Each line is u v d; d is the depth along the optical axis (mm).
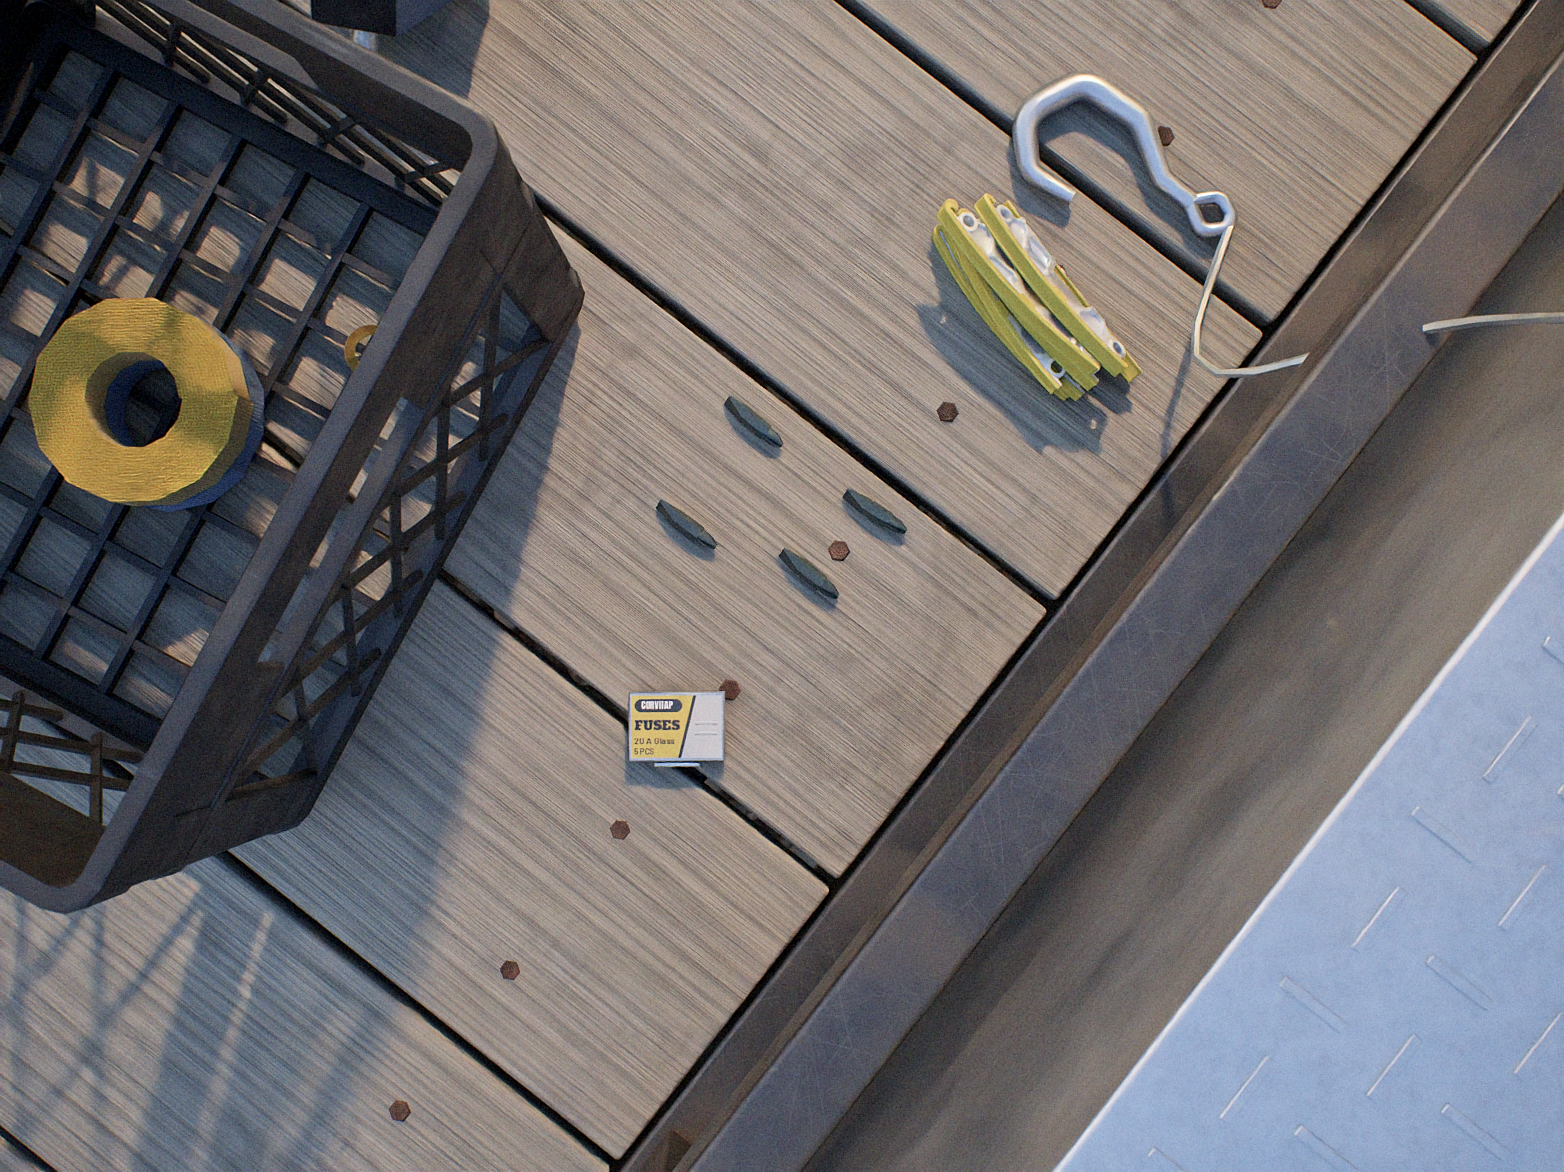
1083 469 884
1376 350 733
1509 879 560
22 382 875
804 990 874
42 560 886
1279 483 732
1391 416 903
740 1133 726
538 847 880
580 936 878
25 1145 879
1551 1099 558
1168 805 760
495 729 882
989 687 908
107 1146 877
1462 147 884
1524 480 636
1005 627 882
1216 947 569
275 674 679
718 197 890
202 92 877
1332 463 732
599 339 888
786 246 889
